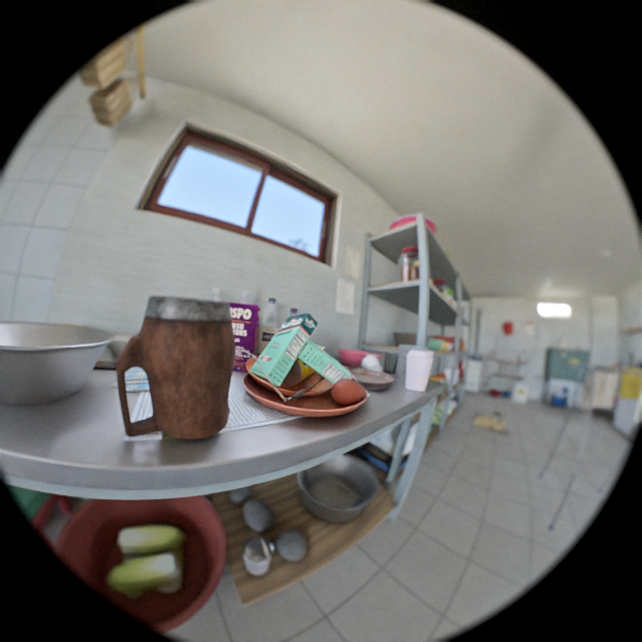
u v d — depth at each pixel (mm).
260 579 235
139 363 143
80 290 350
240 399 319
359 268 1141
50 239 244
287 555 319
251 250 736
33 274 215
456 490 677
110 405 165
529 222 879
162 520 383
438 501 632
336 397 337
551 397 1605
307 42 261
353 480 756
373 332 1250
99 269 389
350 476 780
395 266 1429
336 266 1024
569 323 1571
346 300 1078
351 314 1107
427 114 513
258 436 212
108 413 147
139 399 210
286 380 415
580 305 1368
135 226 451
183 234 566
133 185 412
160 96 342
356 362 884
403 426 777
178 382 154
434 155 765
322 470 815
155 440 144
